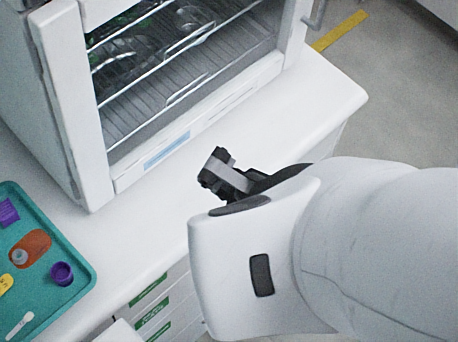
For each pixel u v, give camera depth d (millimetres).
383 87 2302
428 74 2354
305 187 291
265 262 290
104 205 989
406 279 199
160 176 1024
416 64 2376
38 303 893
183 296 1223
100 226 969
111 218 978
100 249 949
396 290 203
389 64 2365
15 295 896
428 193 216
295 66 1167
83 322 888
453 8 2254
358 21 2472
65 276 902
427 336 188
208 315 298
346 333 280
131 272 933
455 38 2423
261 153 1060
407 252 202
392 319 205
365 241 228
